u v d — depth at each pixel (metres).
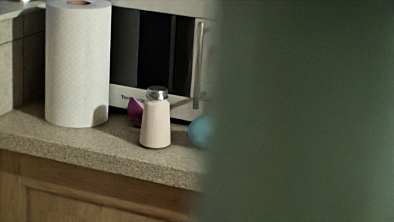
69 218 1.636
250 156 0.076
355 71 0.069
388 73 0.068
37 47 1.776
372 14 0.067
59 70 1.613
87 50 1.600
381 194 0.071
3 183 1.674
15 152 1.643
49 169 1.623
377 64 0.068
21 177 1.653
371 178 0.071
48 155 1.574
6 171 1.664
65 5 1.599
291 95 0.072
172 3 1.624
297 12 0.070
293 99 0.072
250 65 0.074
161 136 1.546
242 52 0.074
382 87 0.069
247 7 0.073
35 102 1.777
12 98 1.722
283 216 0.075
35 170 1.636
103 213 1.607
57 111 1.639
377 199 0.071
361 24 0.067
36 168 1.634
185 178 1.475
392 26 0.067
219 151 0.080
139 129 1.654
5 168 1.663
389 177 0.071
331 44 0.069
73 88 1.617
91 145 1.554
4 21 1.650
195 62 1.592
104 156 1.527
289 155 0.073
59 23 1.586
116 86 1.718
